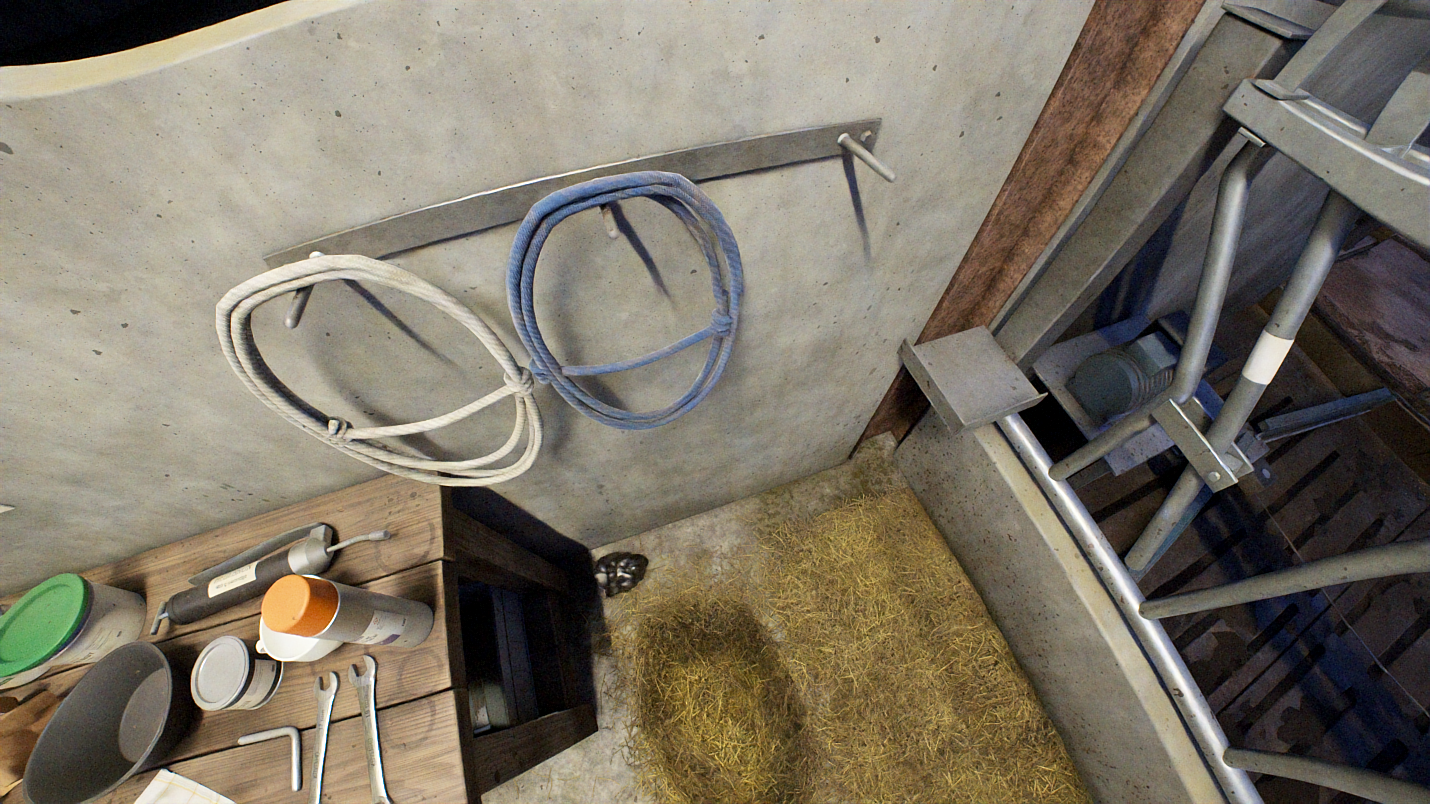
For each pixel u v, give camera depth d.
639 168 0.460
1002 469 1.145
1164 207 0.646
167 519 0.621
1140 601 0.879
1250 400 0.590
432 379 0.611
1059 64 0.510
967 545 1.377
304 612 0.410
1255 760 0.647
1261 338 0.553
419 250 0.450
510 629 1.105
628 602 1.422
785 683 1.279
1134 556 0.859
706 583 1.461
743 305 0.718
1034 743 1.117
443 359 0.588
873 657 1.337
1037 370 1.301
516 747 0.757
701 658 1.215
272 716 0.542
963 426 0.891
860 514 1.579
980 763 1.178
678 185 0.415
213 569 0.621
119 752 0.489
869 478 1.658
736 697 1.105
